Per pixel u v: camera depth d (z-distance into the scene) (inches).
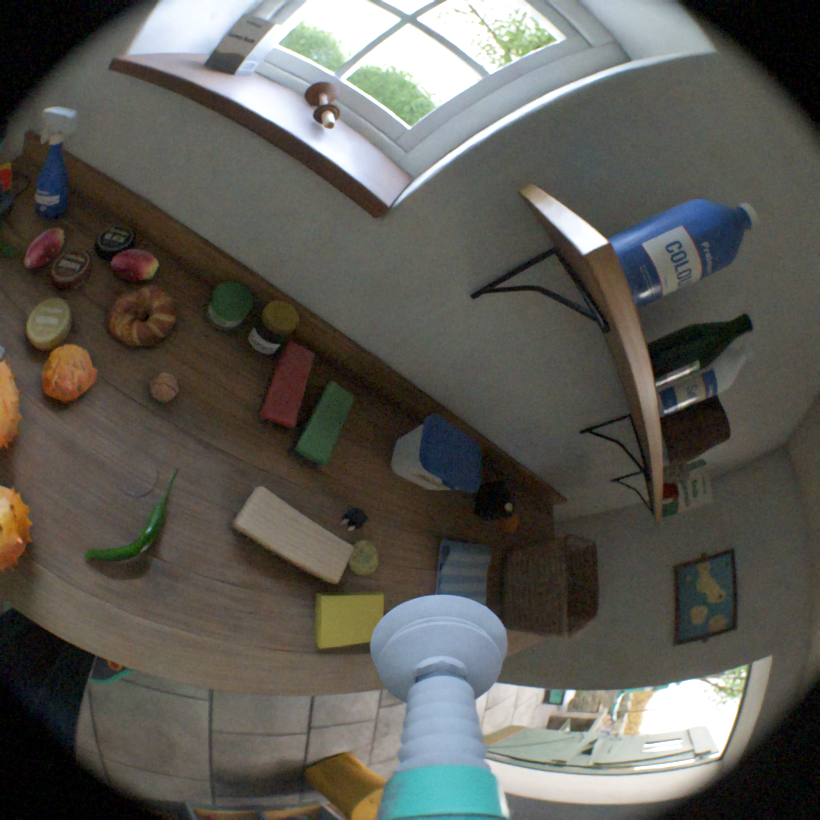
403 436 22.99
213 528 11.61
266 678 9.10
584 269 6.49
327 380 20.81
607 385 20.52
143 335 10.86
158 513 9.34
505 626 23.81
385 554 18.57
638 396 8.86
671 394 12.64
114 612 5.69
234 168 9.91
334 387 19.05
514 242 12.91
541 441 28.98
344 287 16.72
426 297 16.76
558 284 14.43
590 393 21.67
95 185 7.19
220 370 14.97
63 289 7.27
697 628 21.21
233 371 15.60
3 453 3.56
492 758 30.41
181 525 10.44
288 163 10.09
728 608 18.54
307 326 18.71
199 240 13.07
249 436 15.08
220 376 14.86
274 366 17.92
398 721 37.19
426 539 21.85
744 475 29.01
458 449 21.82
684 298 12.38
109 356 9.78
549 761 23.06
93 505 7.27
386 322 18.77
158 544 9.14
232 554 11.73
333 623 12.86
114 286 10.34
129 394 10.38
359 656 13.42
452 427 22.06
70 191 6.24
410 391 23.40
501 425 27.31
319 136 9.83
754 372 14.42
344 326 19.43
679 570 31.34
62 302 6.94
